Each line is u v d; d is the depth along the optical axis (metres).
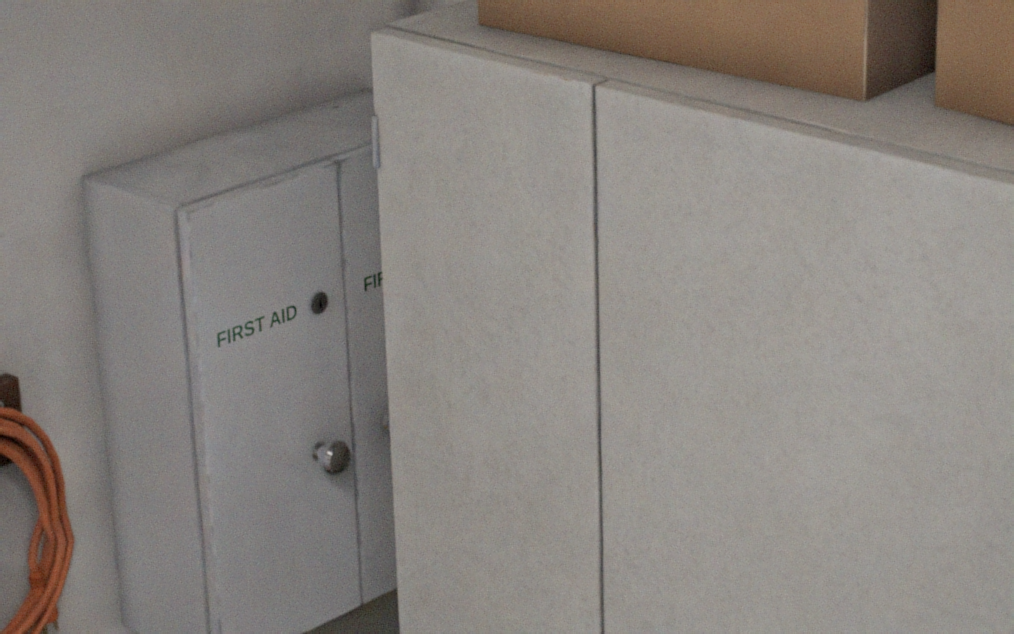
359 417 2.446
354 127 2.439
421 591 2.164
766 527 1.861
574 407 1.967
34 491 2.304
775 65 1.831
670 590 1.951
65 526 2.342
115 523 2.447
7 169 2.261
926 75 1.847
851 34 1.780
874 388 1.752
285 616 2.436
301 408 2.386
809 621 1.858
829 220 1.738
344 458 2.397
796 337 1.788
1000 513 1.707
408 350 2.086
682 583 1.939
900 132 1.723
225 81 2.423
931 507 1.747
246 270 2.294
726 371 1.845
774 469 1.839
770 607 1.881
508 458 2.038
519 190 1.941
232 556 2.365
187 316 2.271
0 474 2.336
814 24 1.798
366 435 2.459
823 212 1.739
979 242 1.655
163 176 2.316
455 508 2.102
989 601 1.735
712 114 1.784
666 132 1.819
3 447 2.254
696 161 1.807
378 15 2.550
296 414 2.383
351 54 2.535
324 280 2.369
